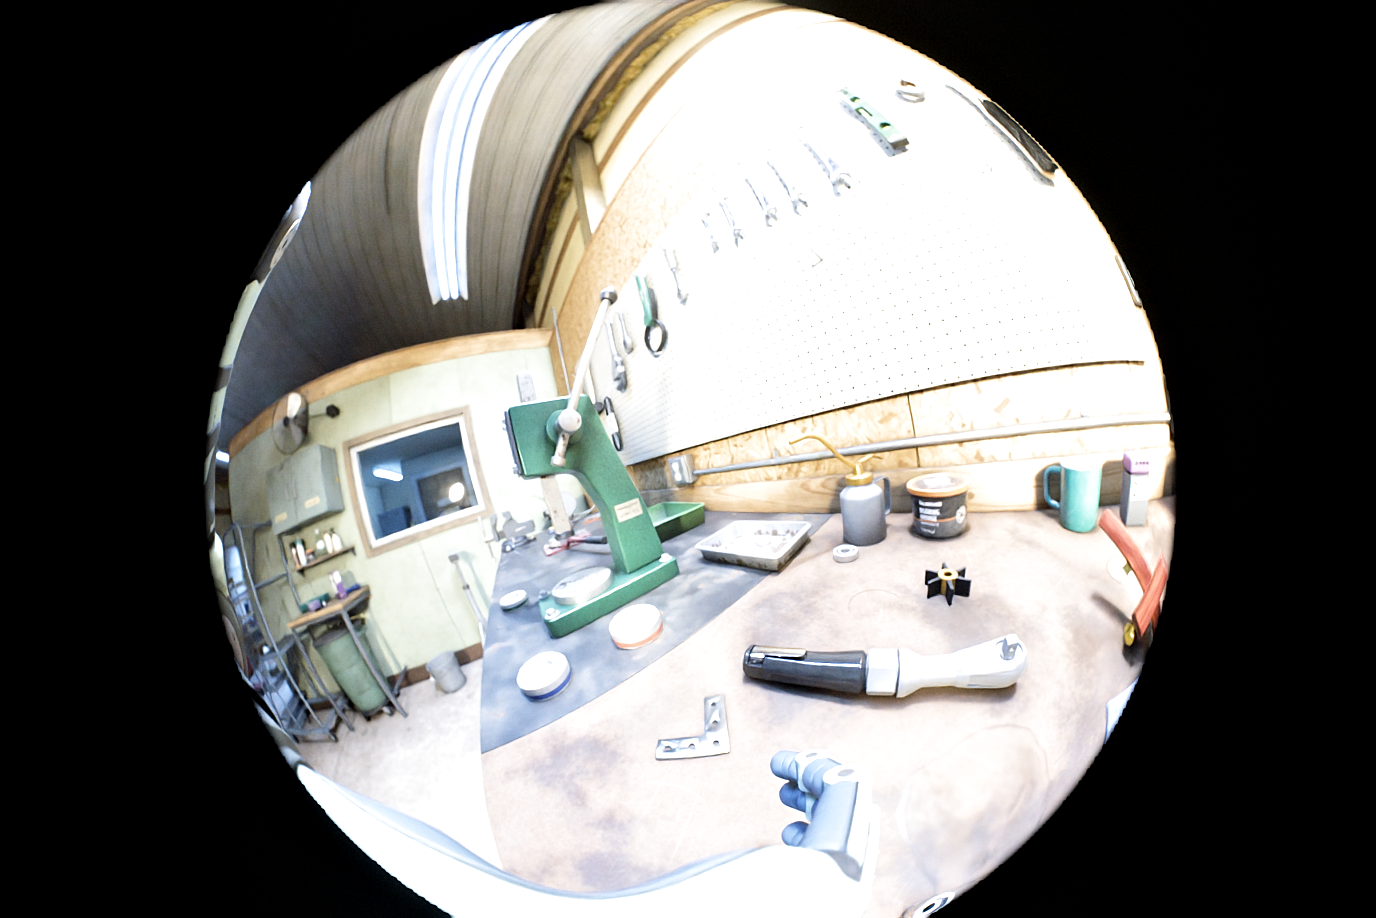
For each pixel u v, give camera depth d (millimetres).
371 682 777
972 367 282
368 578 1126
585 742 175
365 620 1042
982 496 323
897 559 325
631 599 439
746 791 115
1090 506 113
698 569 506
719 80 266
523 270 2442
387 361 1243
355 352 2292
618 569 511
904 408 420
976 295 230
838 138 234
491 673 281
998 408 279
